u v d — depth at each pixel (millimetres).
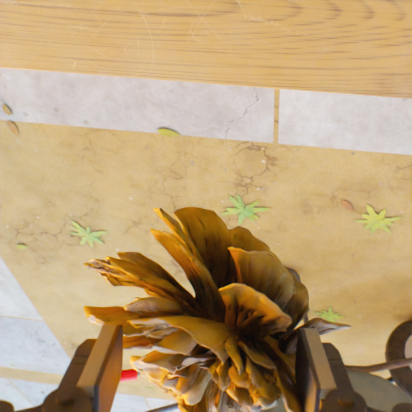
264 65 327
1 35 336
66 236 2060
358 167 1555
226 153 1584
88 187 1801
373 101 1362
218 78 339
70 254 2161
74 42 333
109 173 1729
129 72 345
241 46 318
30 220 2007
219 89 1400
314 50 314
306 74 328
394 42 303
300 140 1502
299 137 1493
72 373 163
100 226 1975
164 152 1617
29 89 1491
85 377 155
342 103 1381
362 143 1479
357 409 148
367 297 2109
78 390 148
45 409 140
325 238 1844
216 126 1504
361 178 1589
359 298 2123
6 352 3130
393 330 2130
